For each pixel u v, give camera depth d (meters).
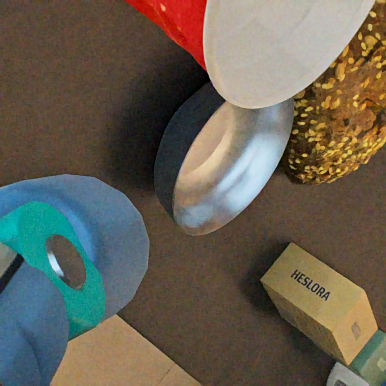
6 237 0.089
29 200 0.100
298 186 0.597
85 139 0.412
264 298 0.651
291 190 0.593
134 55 0.407
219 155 0.492
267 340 0.696
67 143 0.405
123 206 0.108
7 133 0.374
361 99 0.515
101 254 0.099
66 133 0.401
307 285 0.618
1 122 0.368
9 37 0.348
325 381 0.853
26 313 0.082
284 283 0.622
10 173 0.388
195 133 0.423
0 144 0.374
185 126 0.428
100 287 0.097
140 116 0.433
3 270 0.084
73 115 0.398
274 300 0.652
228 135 0.490
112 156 0.433
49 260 0.091
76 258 0.095
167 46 0.421
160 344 0.570
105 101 0.409
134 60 0.409
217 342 0.631
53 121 0.390
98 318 0.094
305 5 0.297
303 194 0.609
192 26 0.247
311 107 0.504
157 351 2.492
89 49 0.384
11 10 0.342
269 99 0.279
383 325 0.895
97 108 0.407
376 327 0.666
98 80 0.398
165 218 0.497
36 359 0.081
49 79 0.375
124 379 2.435
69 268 0.092
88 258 0.098
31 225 0.091
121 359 2.366
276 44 0.293
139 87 0.421
